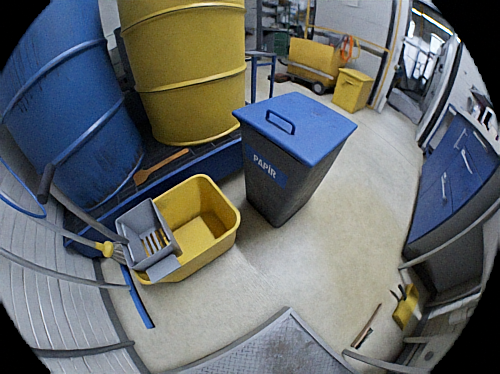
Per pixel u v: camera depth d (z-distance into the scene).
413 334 0.265
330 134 0.428
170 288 0.627
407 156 1.174
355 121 1.479
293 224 0.817
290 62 1.817
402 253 0.626
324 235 0.769
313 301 0.578
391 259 0.628
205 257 0.586
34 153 0.224
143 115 0.846
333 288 0.602
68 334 0.151
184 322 0.533
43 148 0.243
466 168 0.224
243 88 0.711
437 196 0.474
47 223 0.255
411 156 1.181
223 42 0.437
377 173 1.018
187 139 0.716
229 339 0.493
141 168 0.698
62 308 0.212
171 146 0.773
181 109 0.588
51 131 0.243
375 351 0.320
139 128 0.883
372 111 1.737
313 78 1.744
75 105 0.285
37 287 0.149
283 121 0.460
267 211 0.750
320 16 1.384
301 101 0.556
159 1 0.226
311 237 0.769
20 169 0.228
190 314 0.559
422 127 1.199
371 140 1.279
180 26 0.325
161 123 0.654
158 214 0.489
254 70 0.802
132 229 0.541
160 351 0.422
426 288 0.425
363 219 0.803
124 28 0.290
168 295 0.605
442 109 0.721
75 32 0.136
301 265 0.688
